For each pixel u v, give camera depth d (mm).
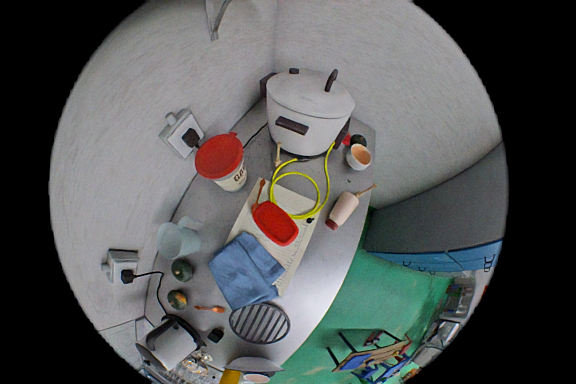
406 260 691
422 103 248
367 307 885
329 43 278
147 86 117
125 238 175
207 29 121
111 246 123
